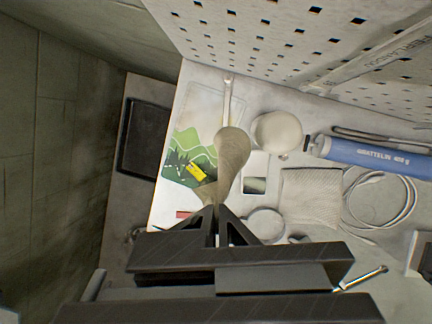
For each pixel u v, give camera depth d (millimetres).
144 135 1364
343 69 160
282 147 322
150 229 553
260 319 54
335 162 464
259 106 451
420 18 135
